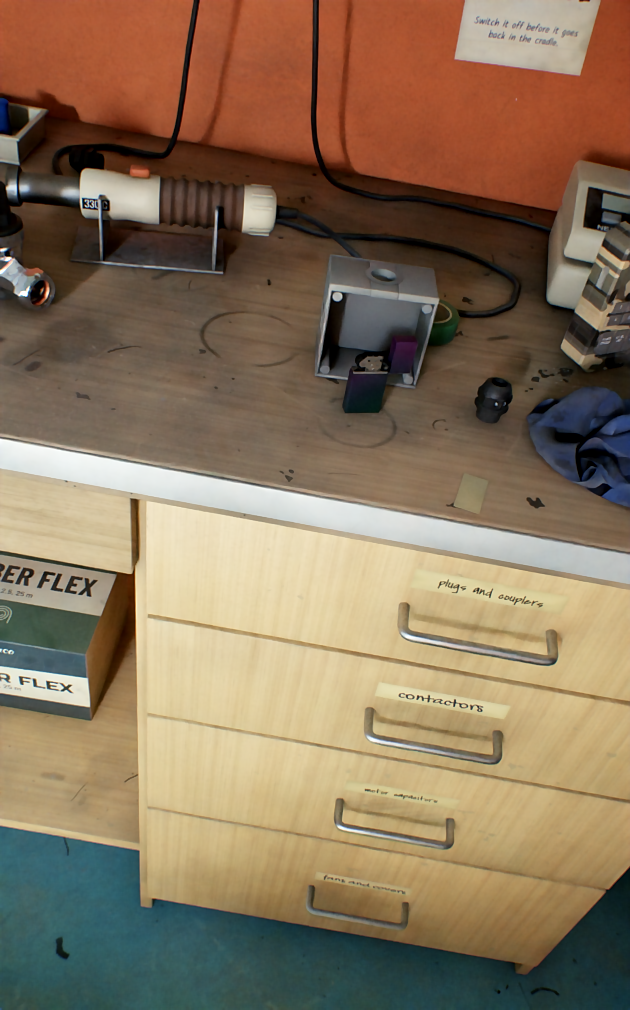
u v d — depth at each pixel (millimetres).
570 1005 1185
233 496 587
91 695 1172
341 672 735
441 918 1063
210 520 626
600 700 721
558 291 810
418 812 886
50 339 667
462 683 725
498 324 790
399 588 652
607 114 944
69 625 1124
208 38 938
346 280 632
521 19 890
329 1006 1140
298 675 745
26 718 1191
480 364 733
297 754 836
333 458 609
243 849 995
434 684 731
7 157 887
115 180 738
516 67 922
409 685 736
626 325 727
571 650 679
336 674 738
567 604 643
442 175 1011
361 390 638
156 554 658
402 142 990
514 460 639
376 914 1078
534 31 896
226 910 1126
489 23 896
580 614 648
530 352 760
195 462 584
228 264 800
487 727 766
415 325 701
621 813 840
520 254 910
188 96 983
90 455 577
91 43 956
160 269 774
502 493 608
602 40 895
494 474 623
